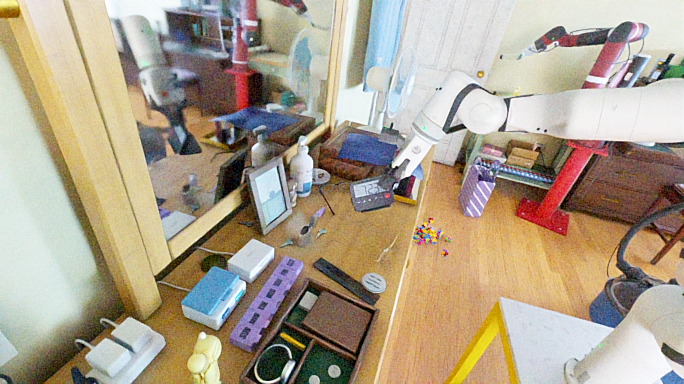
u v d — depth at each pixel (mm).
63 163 448
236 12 588
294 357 543
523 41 2619
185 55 506
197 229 657
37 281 462
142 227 516
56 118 362
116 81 405
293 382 502
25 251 435
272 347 536
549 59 2612
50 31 321
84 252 518
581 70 2567
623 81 1933
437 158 3179
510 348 773
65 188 460
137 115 457
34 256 448
